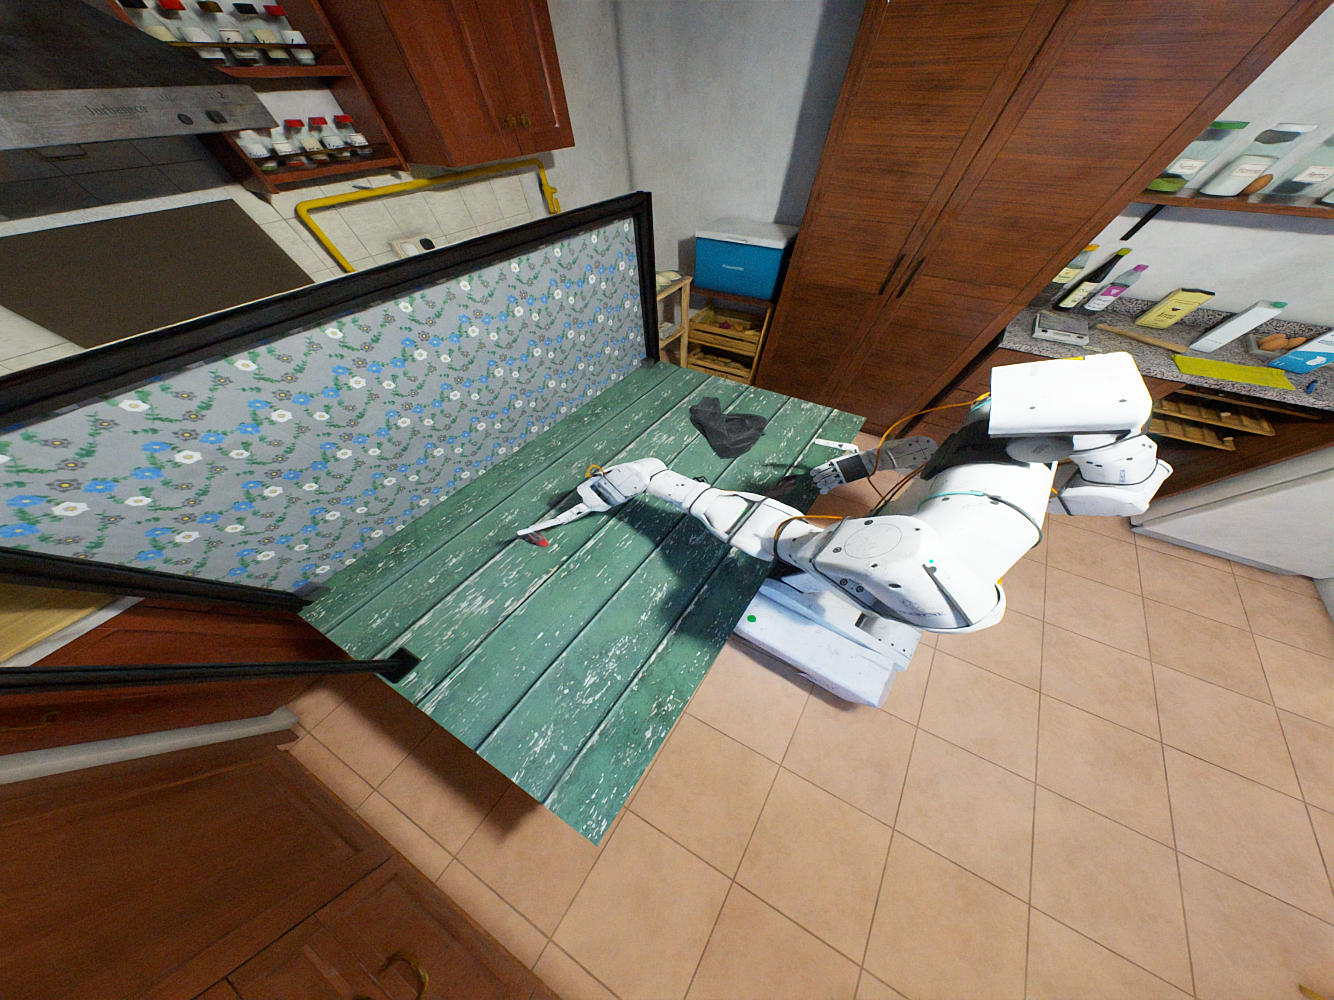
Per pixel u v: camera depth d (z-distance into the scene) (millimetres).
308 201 972
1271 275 1250
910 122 1059
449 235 1345
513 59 976
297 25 838
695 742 1219
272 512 677
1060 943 940
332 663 581
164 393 489
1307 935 947
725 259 1741
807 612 1108
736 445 1114
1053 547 1700
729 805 1115
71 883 628
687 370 1416
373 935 780
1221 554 1636
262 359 548
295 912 746
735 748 1208
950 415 1731
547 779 612
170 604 811
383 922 810
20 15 484
